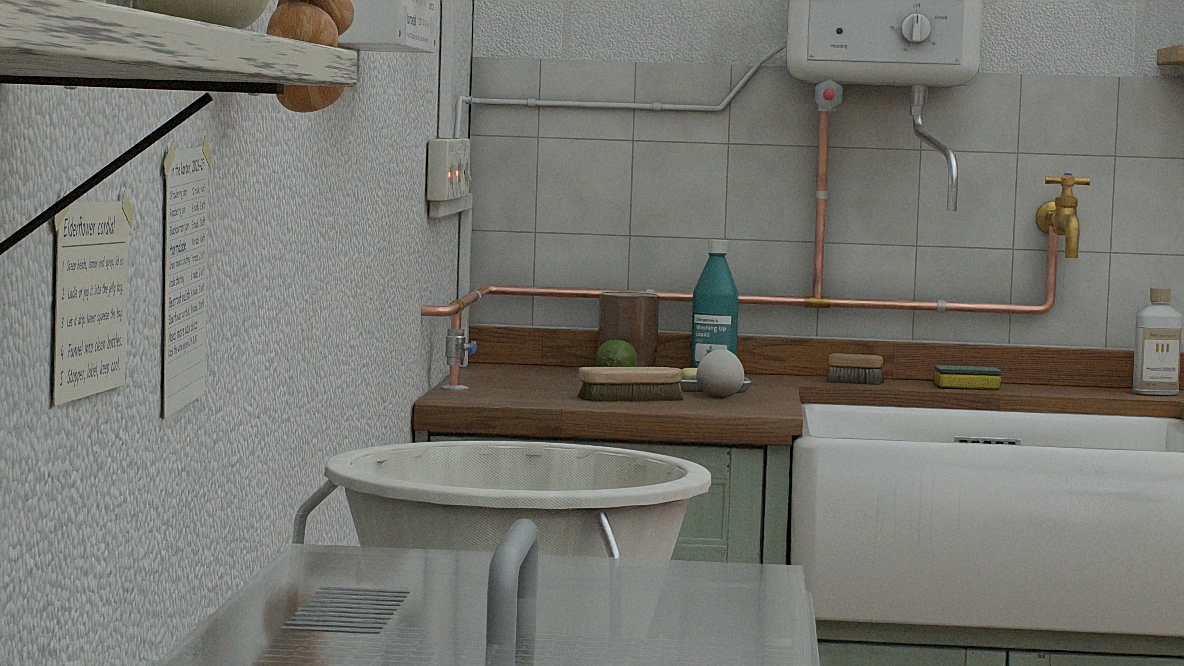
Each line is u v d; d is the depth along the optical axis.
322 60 1.442
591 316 4.123
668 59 4.094
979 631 3.538
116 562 1.907
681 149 4.093
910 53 3.842
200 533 2.198
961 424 3.892
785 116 4.078
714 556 3.551
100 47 0.956
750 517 3.543
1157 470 3.453
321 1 2.197
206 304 2.187
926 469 3.473
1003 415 3.892
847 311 4.096
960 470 3.470
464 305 3.730
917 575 3.488
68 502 1.765
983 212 4.070
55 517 1.733
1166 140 4.043
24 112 1.624
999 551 3.478
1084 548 3.470
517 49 4.109
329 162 2.789
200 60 1.128
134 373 1.940
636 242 4.109
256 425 2.430
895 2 3.837
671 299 4.081
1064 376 4.071
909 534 3.483
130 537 1.947
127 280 1.890
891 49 3.843
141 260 1.948
